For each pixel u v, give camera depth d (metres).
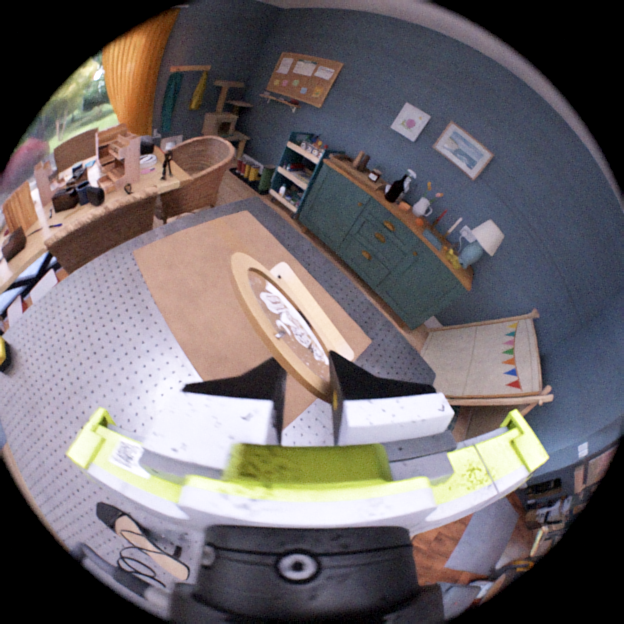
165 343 0.440
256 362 0.499
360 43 0.868
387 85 1.112
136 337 0.415
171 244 0.566
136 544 0.170
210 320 0.506
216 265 0.589
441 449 0.059
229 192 2.159
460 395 1.187
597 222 0.453
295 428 0.456
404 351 0.689
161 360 0.418
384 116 1.342
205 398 0.070
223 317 0.523
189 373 0.432
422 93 0.999
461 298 1.806
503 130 0.772
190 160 1.418
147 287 0.482
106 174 0.701
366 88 1.232
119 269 0.467
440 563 0.826
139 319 0.437
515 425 0.061
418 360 0.693
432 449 0.059
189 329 0.475
